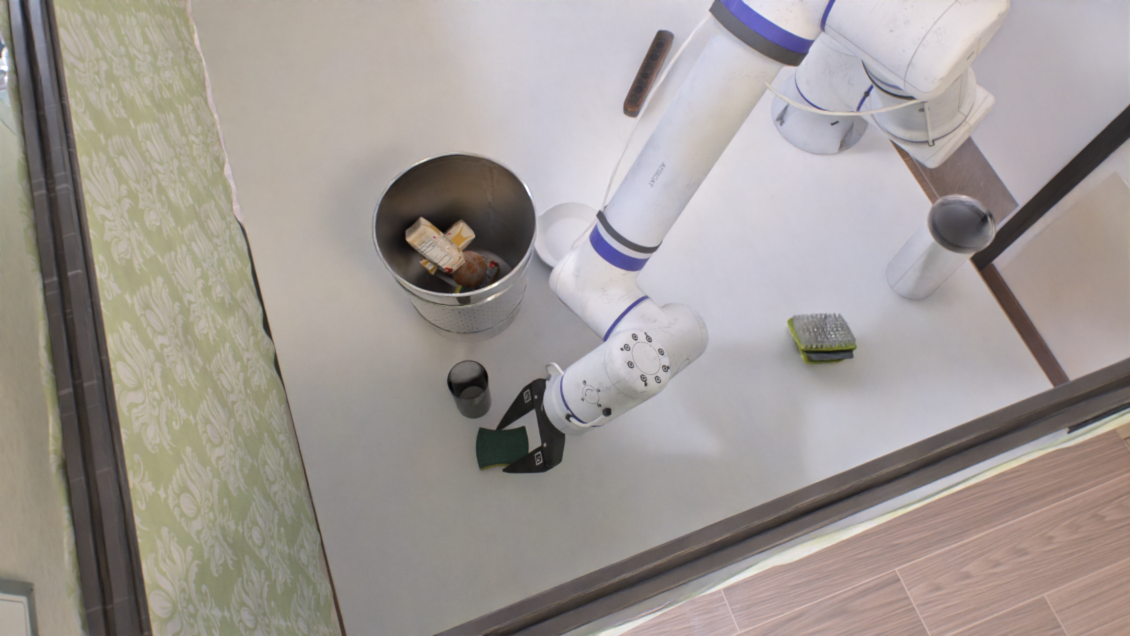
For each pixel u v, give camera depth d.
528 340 1.478
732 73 1.009
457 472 1.376
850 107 1.510
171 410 0.858
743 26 0.966
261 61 1.745
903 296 1.510
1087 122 1.922
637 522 1.344
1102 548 2.108
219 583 0.833
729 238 1.570
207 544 0.830
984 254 2.398
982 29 0.836
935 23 0.846
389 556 1.318
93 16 1.082
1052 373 2.280
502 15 1.804
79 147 0.852
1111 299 2.014
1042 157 2.087
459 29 1.786
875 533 2.120
